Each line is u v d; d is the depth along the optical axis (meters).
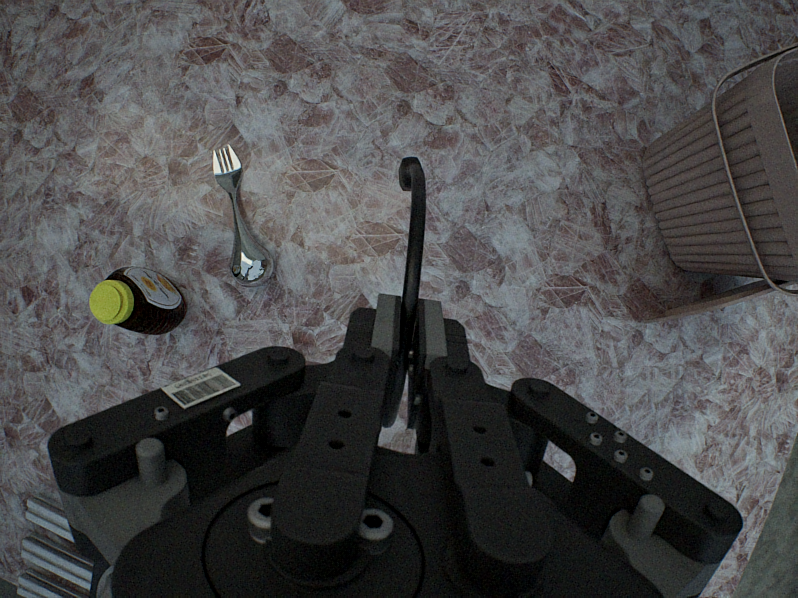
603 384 0.666
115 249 0.629
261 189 0.638
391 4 0.643
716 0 0.670
